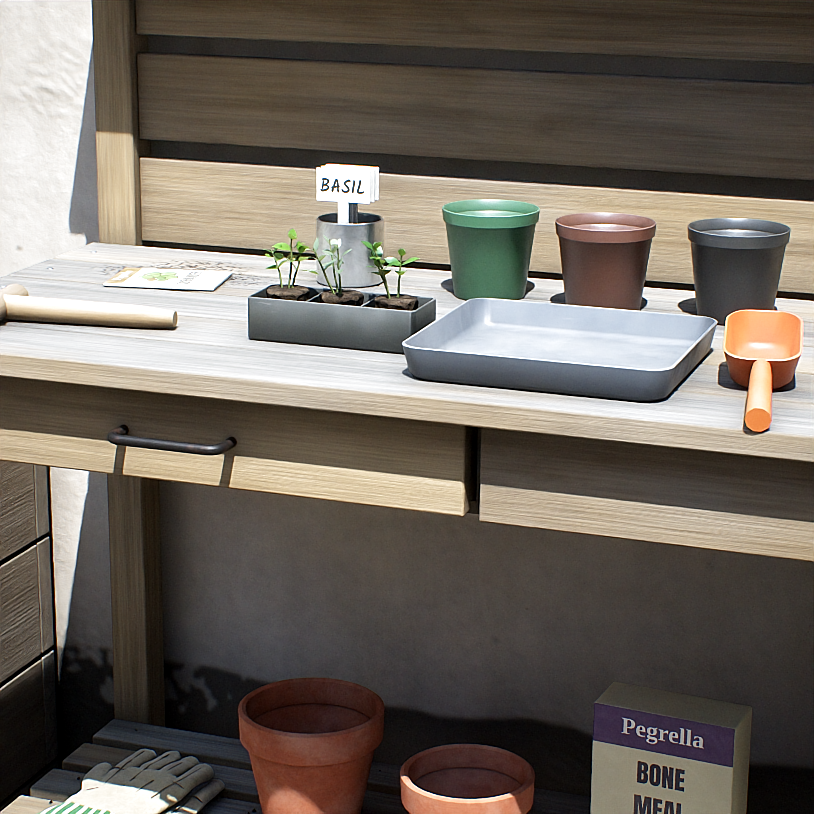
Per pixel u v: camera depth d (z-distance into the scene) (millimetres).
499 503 1842
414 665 2535
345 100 2319
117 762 2490
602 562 2416
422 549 2492
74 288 2208
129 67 2385
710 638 2394
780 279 2201
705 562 2373
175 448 1898
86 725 2723
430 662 2526
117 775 2380
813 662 2358
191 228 2424
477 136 2277
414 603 2514
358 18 2290
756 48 2150
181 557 2610
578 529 1823
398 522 2494
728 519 1773
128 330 2028
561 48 2220
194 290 2200
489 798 2118
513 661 2488
